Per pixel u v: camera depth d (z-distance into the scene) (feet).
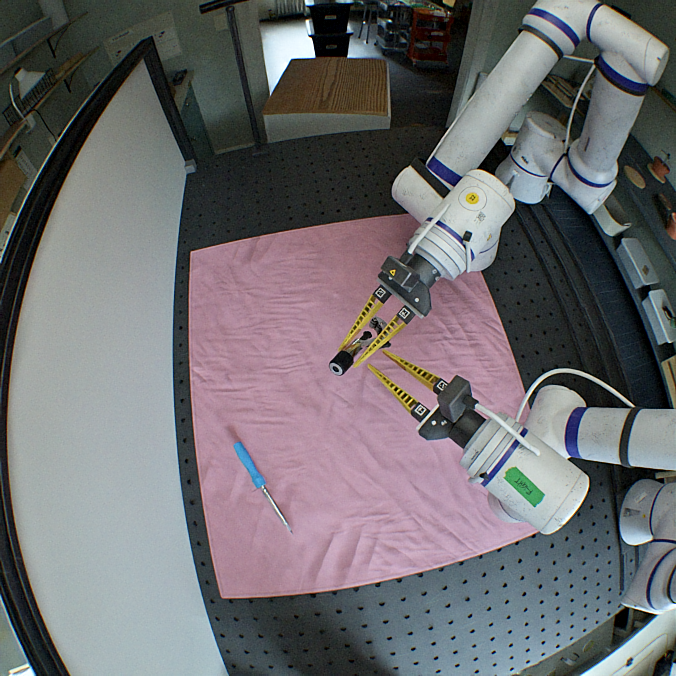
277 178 3.478
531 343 2.775
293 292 2.945
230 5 1.804
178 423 2.534
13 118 2.111
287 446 2.483
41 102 2.187
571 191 2.646
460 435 1.435
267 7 12.459
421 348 2.758
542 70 1.264
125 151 2.039
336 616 2.013
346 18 8.004
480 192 1.467
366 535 2.246
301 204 3.323
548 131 2.464
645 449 1.042
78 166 1.436
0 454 0.682
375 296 1.756
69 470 1.189
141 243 2.362
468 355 2.735
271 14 12.741
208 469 2.408
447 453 2.456
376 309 1.789
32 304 1.110
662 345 4.945
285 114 4.556
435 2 12.037
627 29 0.624
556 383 2.641
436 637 1.919
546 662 3.214
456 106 6.932
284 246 3.125
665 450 0.938
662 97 2.801
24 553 0.677
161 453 2.189
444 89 9.137
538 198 3.227
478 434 1.378
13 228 0.931
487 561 2.142
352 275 3.004
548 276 3.000
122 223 2.055
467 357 2.729
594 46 4.056
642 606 1.129
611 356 2.726
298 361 2.721
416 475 2.402
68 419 1.282
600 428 1.302
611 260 6.624
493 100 1.486
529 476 1.176
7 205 2.220
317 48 9.182
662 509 1.627
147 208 2.490
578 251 6.665
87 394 1.487
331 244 3.128
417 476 2.399
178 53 4.272
